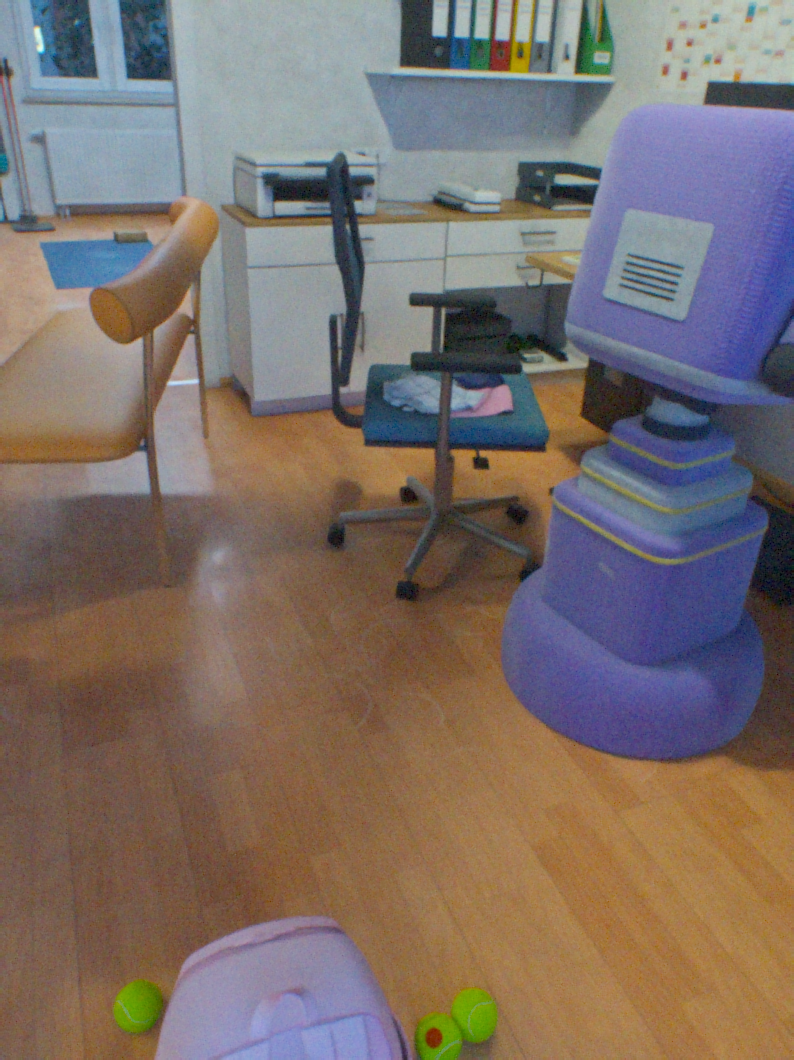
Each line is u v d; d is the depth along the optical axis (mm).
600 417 3268
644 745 1683
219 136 3135
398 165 3430
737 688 1680
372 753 1690
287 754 1680
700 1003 1255
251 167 2906
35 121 6813
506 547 2269
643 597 1606
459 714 1802
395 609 2145
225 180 3214
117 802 1557
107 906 1365
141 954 1294
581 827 1541
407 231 3110
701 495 1570
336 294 3122
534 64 3145
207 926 1340
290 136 3226
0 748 1669
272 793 1589
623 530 1604
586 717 1698
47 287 5022
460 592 2225
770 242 1267
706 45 2849
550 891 1418
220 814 1540
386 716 1789
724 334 1334
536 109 3535
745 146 1274
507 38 3070
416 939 1332
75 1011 1213
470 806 1577
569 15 3114
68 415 1975
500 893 1411
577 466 2970
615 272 1492
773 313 1316
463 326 3504
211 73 3029
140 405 2102
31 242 6222
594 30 3229
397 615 2121
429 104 3363
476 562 2364
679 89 2997
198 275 2790
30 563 2281
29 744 1681
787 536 2378
